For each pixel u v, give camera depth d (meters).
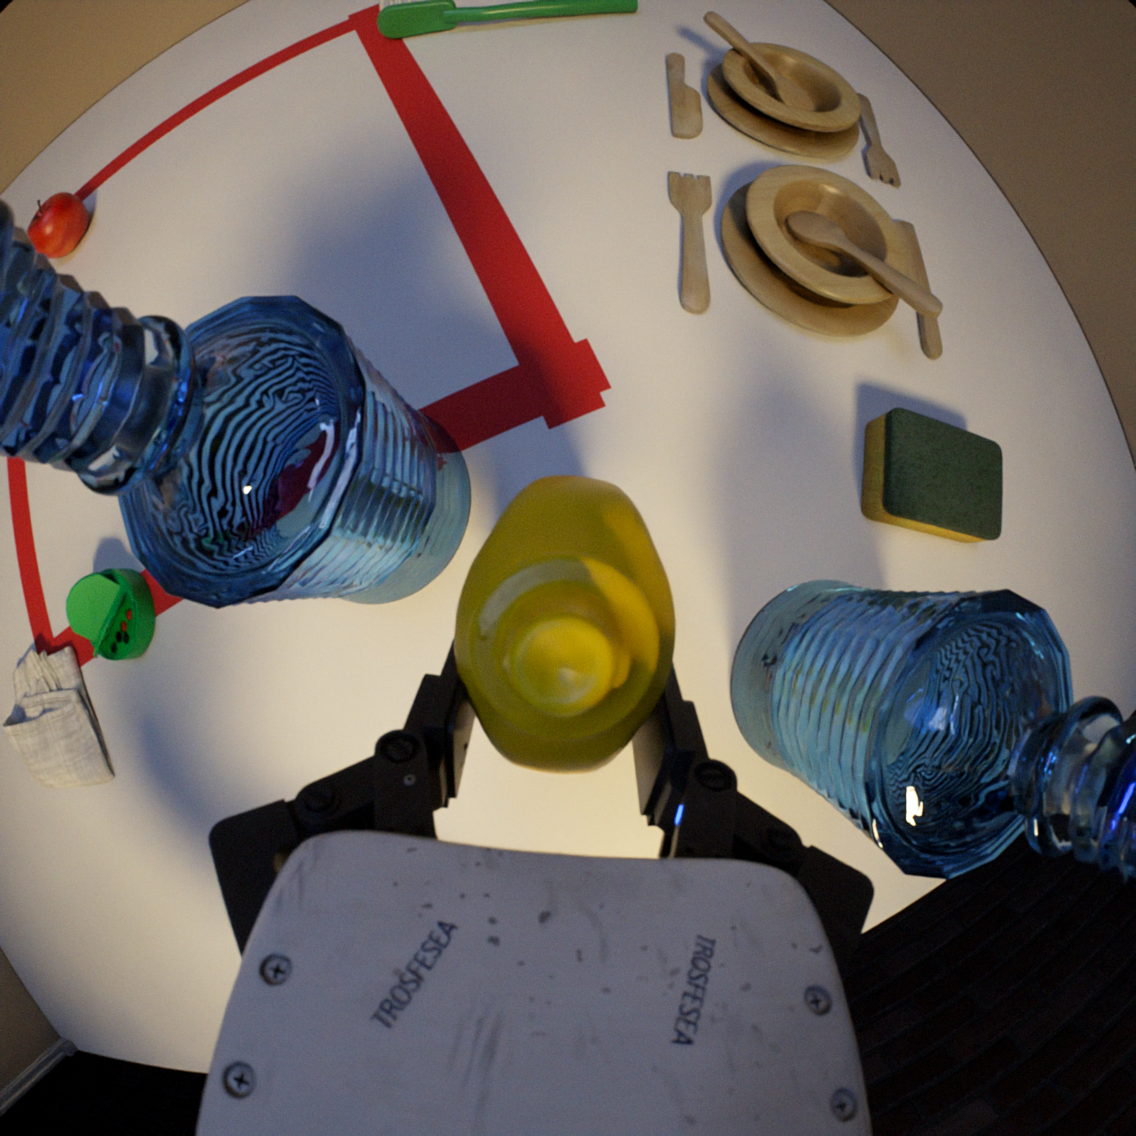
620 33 0.275
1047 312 0.271
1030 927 0.661
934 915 0.882
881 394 0.272
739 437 0.273
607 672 0.082
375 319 0.275
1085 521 0.271
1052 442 0.271
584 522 0.126
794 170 0.239
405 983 0.053
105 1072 0.928
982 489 0.240
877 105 0.273
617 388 0.274
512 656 0.082
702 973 0.059
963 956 0.718
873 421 0.261
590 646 0.082
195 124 0.278
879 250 0.242
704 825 0.096
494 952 0.060
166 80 0.280
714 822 0.097
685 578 0.273
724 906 0.071
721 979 0.058
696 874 0.078
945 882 0.957
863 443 0.272
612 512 0.131
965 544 0.272
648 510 0.273
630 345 0.274
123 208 0.278
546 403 0.274
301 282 0.276
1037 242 0.269
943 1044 0.551
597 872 0.077
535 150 0.275
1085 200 0.199
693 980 0.058
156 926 0.275
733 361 0.273
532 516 0.128
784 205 0.250
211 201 0.277
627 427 0.274
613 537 0.125
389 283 0.275
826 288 0.236
